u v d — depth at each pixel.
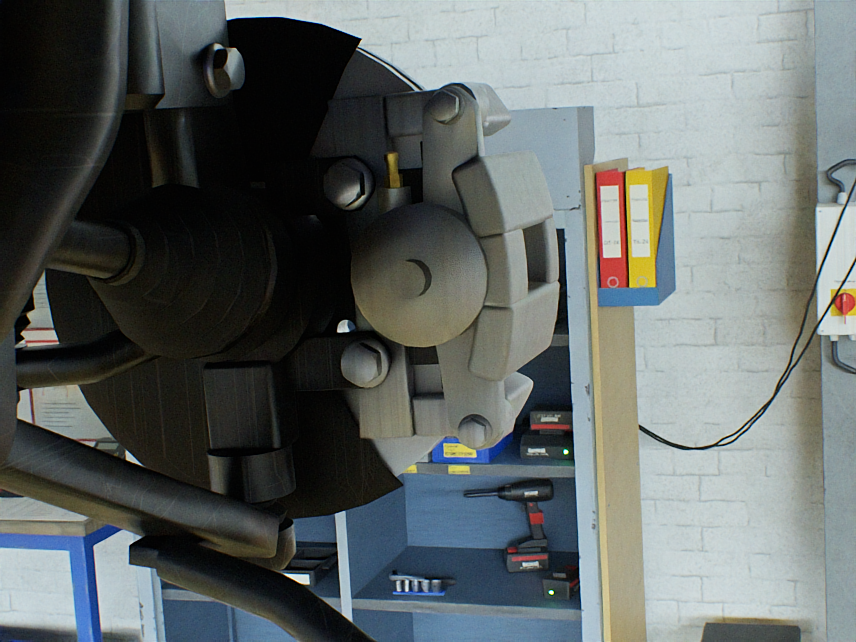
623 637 3.687
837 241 3.378
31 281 0.430
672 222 3.608
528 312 0.695
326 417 0.757
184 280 0.628
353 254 0.679
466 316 0.663
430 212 0.662
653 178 3.366
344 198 0.698
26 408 4.677
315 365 0.728
